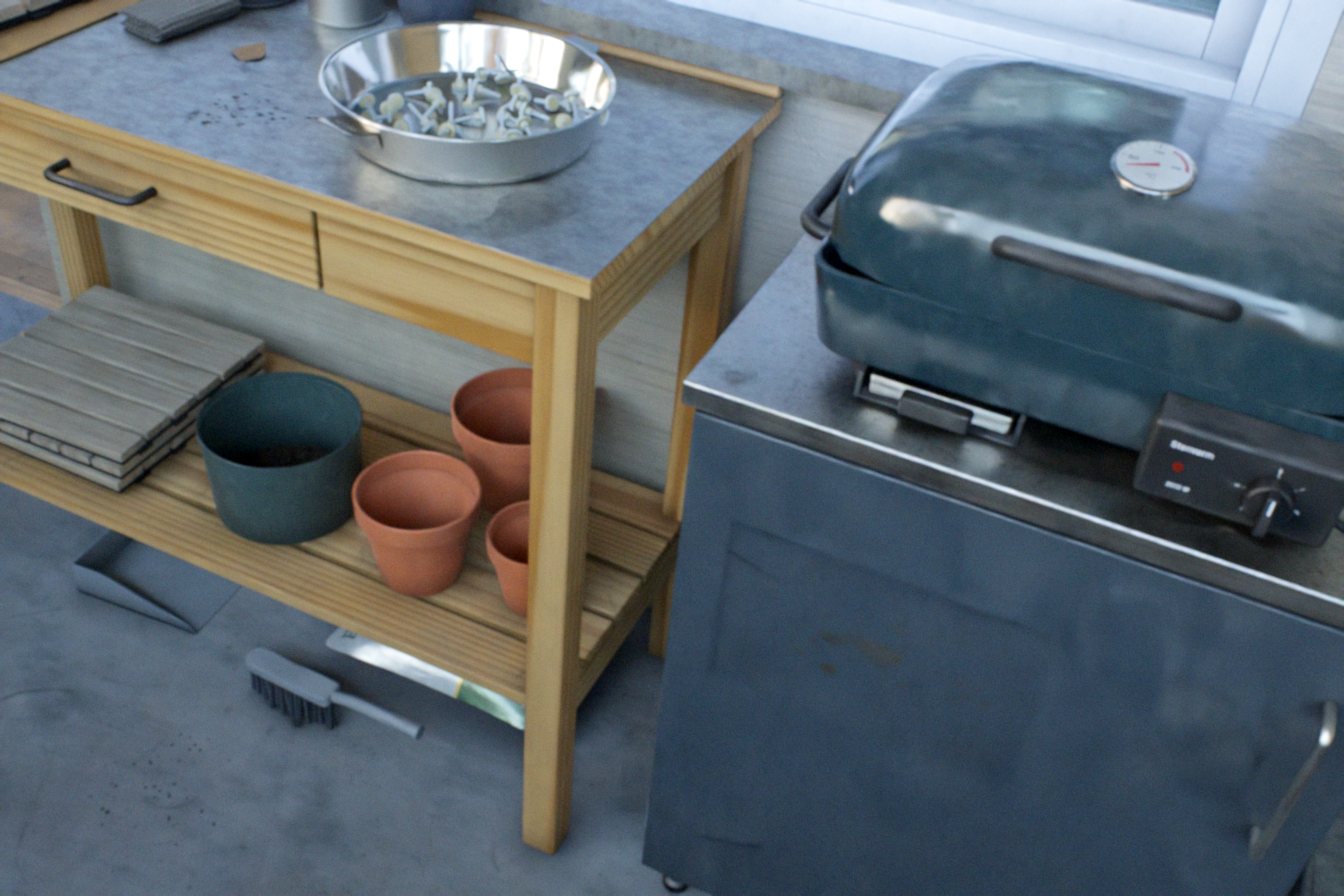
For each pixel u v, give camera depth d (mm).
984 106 1057
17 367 1779
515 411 1766
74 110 1263
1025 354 1022
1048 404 1044
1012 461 1067
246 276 1980
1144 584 1034
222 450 1715
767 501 1154
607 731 1808
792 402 1106
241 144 1236
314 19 1478
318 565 1634
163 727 1752
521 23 1499
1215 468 958
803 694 1267
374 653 1814
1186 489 977
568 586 1365
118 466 1675
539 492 1297
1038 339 1007
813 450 1105
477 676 1516
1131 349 976
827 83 1370
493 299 1196
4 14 1374
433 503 1646
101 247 2016
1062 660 1110
